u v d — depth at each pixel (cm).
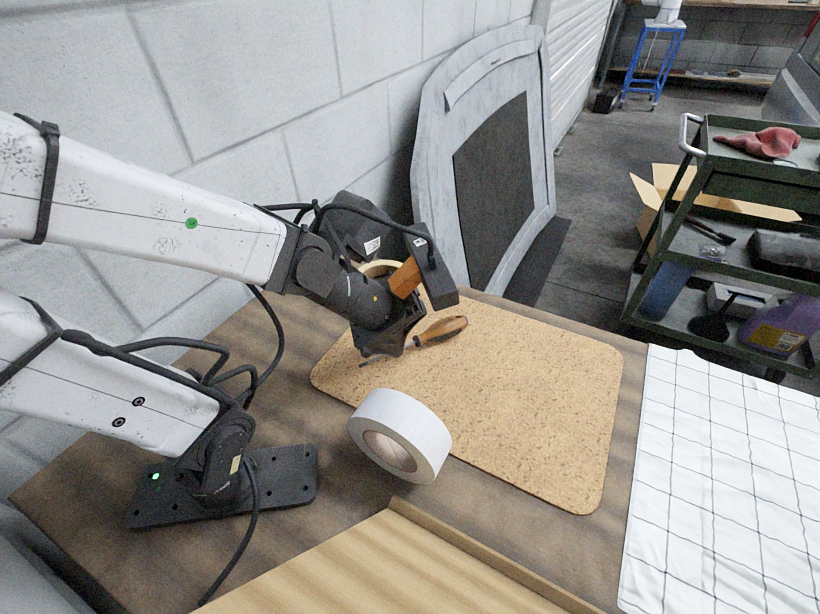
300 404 51.7
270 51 66.4
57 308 50.6
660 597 36.0
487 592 30.5
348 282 40.5
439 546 35.9
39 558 42.0
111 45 46.8
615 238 236.4
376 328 46.1
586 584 36.9
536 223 228.7
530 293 199.2
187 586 37.1
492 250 174.1
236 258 28.6
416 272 42.9
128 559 38.8
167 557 38.9
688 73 454.4
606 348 57.9
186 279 66.1
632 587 36.6
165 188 23.3
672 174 230.8
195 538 40.1
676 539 39.4
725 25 434.6
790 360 150.3
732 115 400.5
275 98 70.4
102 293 55.0
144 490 42.6
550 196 239.9
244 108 65.5
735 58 447.1
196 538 40.1
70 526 41.0
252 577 37.5
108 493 43.5
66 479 44.7
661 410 50.3
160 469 44.3
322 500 42.7
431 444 37.8
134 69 49.7
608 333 60.5
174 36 52.5
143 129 52.8
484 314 63.5
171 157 57.4
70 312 52.1
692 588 36.5
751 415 49.6
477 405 51.0
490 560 36.8
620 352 57.7
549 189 236.3
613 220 251.7
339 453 46.6
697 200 228.4
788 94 262.2
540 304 193.9
